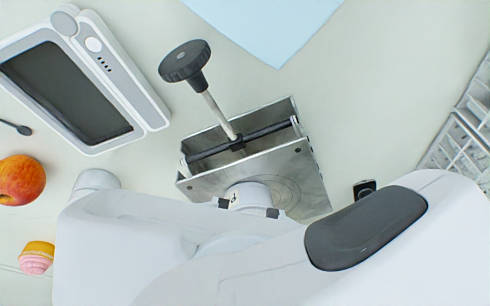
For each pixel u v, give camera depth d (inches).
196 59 9.80
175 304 2.65
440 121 16.37
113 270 4.74
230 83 13.40
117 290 4.81
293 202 15.47
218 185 13.81
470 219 2.34
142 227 4.74
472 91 14.58
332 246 2.59
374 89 14.32
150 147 16.06
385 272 2.18
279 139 16.19
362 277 2.16
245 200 12.97
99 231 4.62
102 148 14.77
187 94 13.66
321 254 2.51
